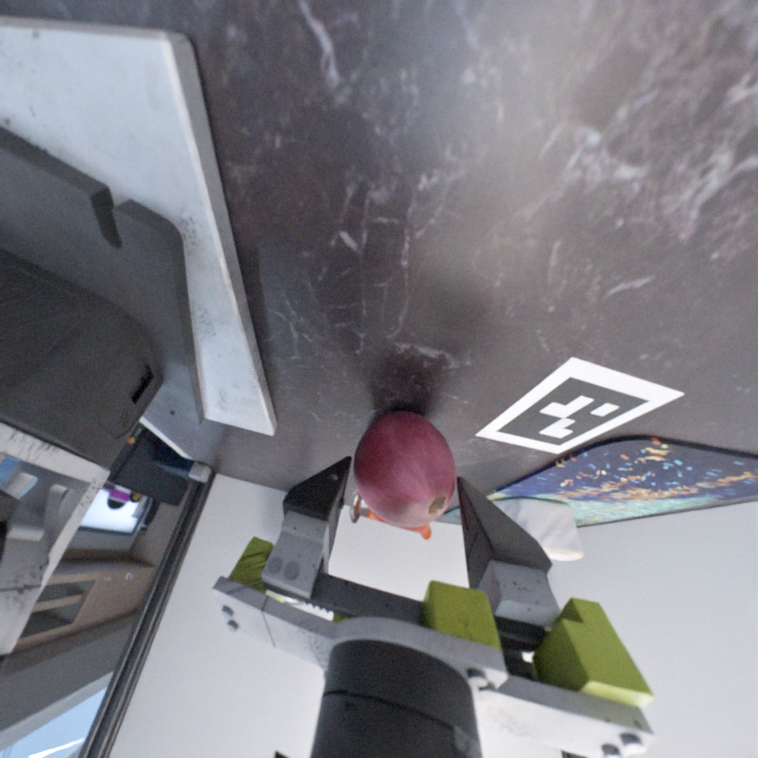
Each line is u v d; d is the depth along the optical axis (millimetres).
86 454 97
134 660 284
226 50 52
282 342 134
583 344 100
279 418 211
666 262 68
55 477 104
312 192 75
